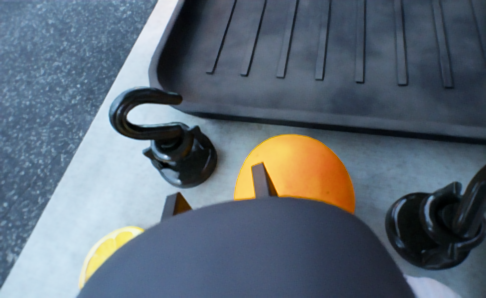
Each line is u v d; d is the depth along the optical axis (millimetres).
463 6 234
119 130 151
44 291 177
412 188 175
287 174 123
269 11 265
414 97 200
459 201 130
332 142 198
